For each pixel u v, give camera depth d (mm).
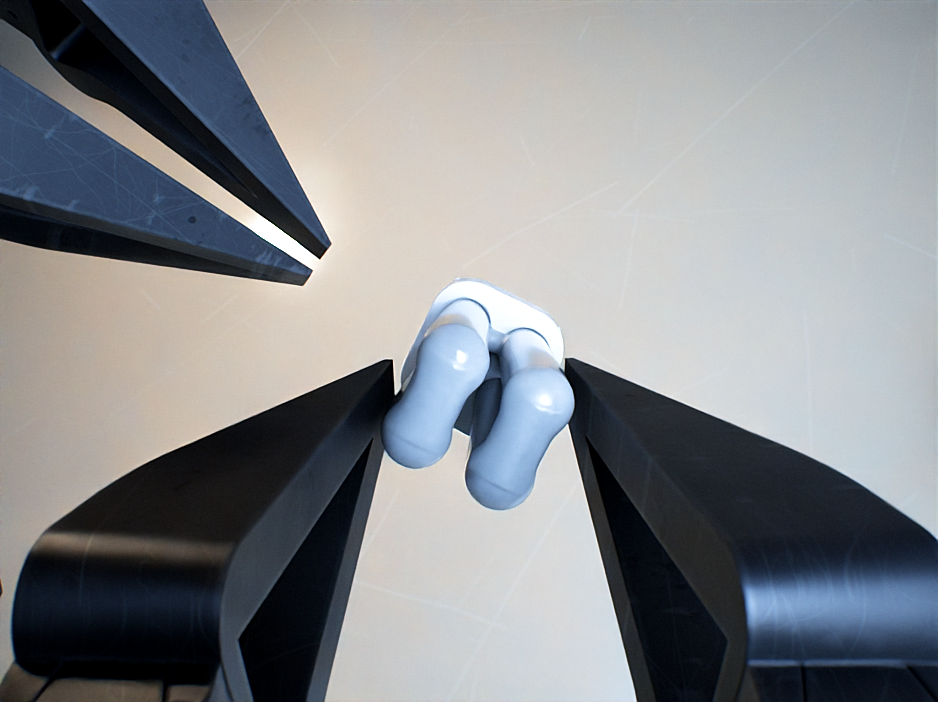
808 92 639
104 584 71
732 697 73
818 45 658
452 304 170
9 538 553
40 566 72
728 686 74
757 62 657
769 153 619
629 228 604
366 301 602
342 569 114
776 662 70
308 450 97
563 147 642
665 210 607
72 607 70
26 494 565
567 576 503
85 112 713
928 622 69
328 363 583
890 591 69
